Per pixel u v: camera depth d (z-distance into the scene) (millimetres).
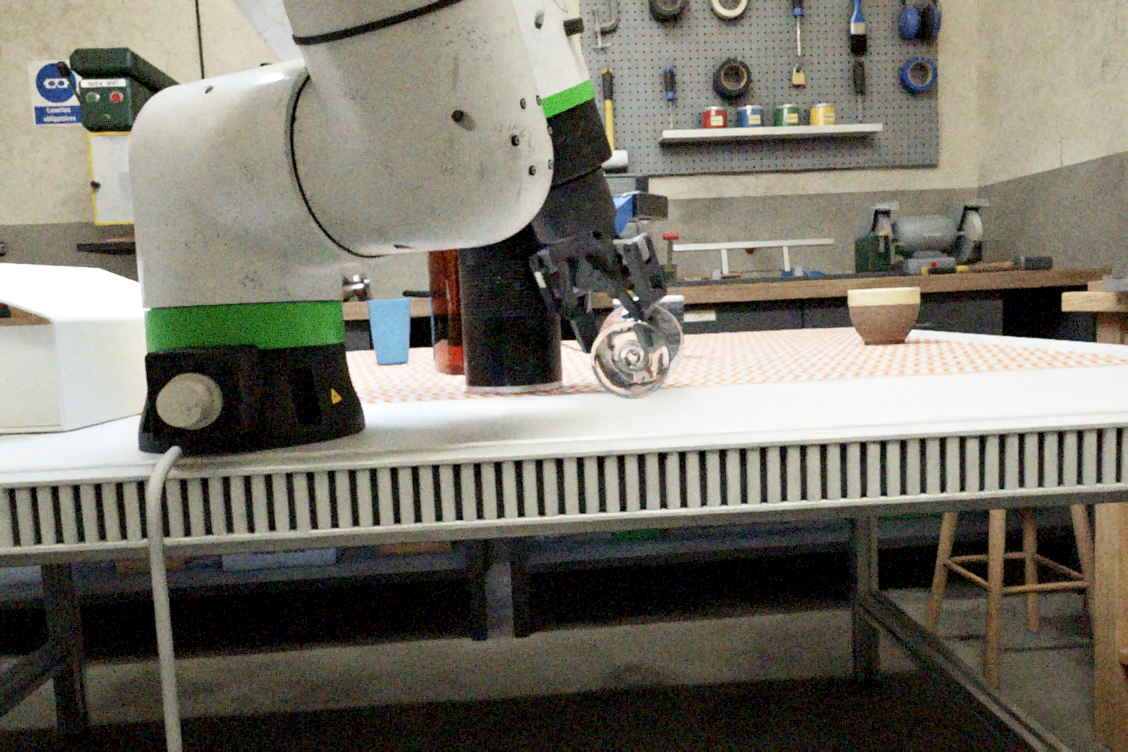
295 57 673
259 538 517
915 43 2880
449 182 483
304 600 2649
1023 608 2311
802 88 2863
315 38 452
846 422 562
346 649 2251
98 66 2229
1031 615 2144
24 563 553
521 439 556
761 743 1685
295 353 579
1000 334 2310
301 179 513
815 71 2861
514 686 1987
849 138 2890
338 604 2599
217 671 2150
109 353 763
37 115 2700
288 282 574
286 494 518
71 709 1811
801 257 2936
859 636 1875
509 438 562
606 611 2435
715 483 528
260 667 2162
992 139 2860
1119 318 1518
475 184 487
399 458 524
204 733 1832
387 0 433
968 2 2907
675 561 2289
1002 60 2780
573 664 2091
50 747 1803
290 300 575
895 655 2056
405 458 523
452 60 454
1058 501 580
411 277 2837
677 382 862
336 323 615
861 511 575
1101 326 1562
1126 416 552
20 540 513
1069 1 2446
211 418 516
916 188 2947
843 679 1943
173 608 2633
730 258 2916
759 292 2213
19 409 714
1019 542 2830
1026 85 2663
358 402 634
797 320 2262
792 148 2877
